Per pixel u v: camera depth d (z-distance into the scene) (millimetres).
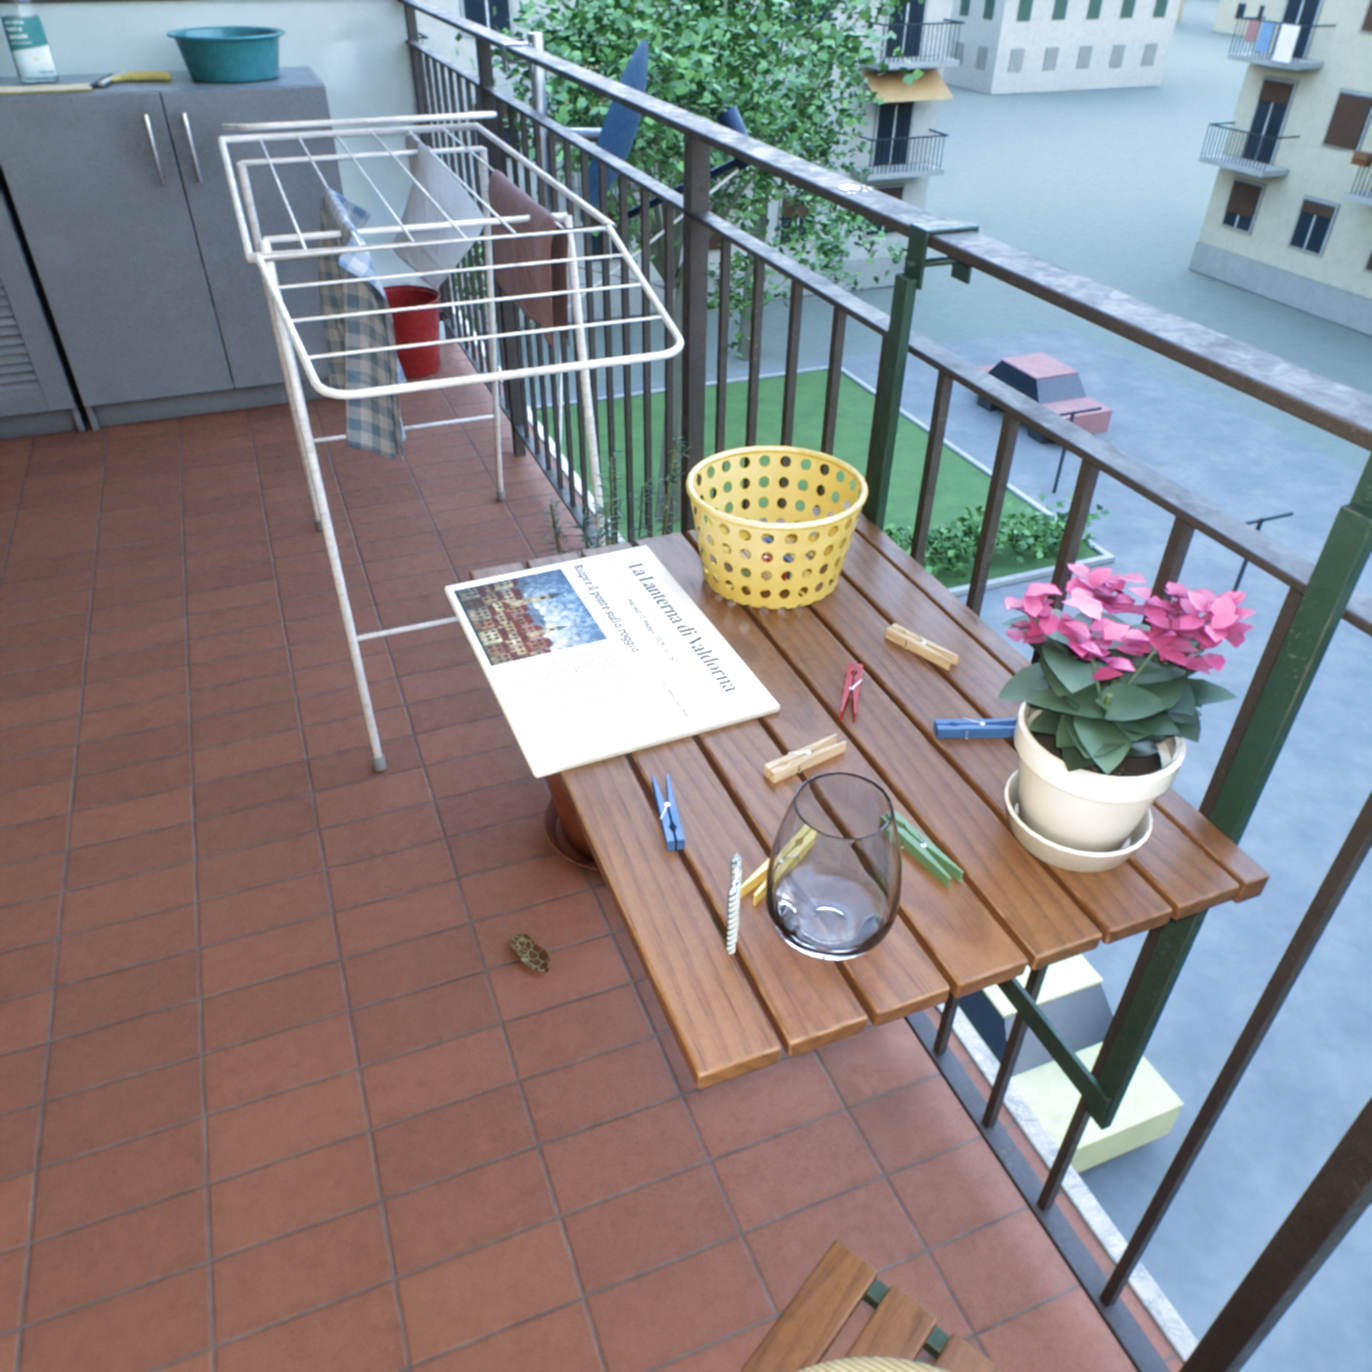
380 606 2407
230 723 2063
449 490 2880
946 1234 1286
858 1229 1290
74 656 2238
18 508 2771
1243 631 642
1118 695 673
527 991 1565
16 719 2066
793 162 1247
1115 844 739
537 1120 1401
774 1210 1308
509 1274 1244
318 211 3049
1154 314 799
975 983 676
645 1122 1400
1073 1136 1119
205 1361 1167
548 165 2346
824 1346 779
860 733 870
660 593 1029
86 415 3240
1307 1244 827
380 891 1720
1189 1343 1188
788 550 963
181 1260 1253
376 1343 1183
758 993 670
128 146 2798
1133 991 974
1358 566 639
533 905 1699
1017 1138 1387
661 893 729
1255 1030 842
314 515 2665
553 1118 1403
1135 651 680
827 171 1208
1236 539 750
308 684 2167
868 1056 1483
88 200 2832
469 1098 1425
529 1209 1306
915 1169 1352
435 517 2754
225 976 1582
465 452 3077
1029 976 1132
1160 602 687
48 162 2754
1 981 1570
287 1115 1403
